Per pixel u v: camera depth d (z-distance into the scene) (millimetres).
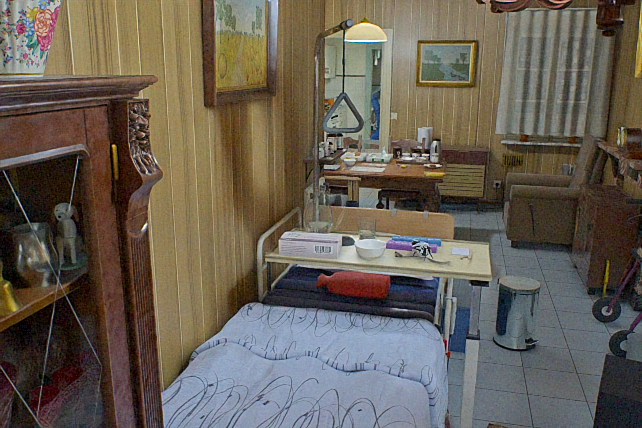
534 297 3494
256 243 2765
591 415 2904
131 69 1640
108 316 1042
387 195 5961
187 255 2063
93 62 1470
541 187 5406
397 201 7101
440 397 1897
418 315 2430
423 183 5113
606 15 1408
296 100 3254
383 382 1777
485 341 3694
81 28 1414
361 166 5524
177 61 1897
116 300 1064
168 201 1903
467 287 3437
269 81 2722
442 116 7098
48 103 844
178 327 2031
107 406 1071
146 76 1059
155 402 1207
